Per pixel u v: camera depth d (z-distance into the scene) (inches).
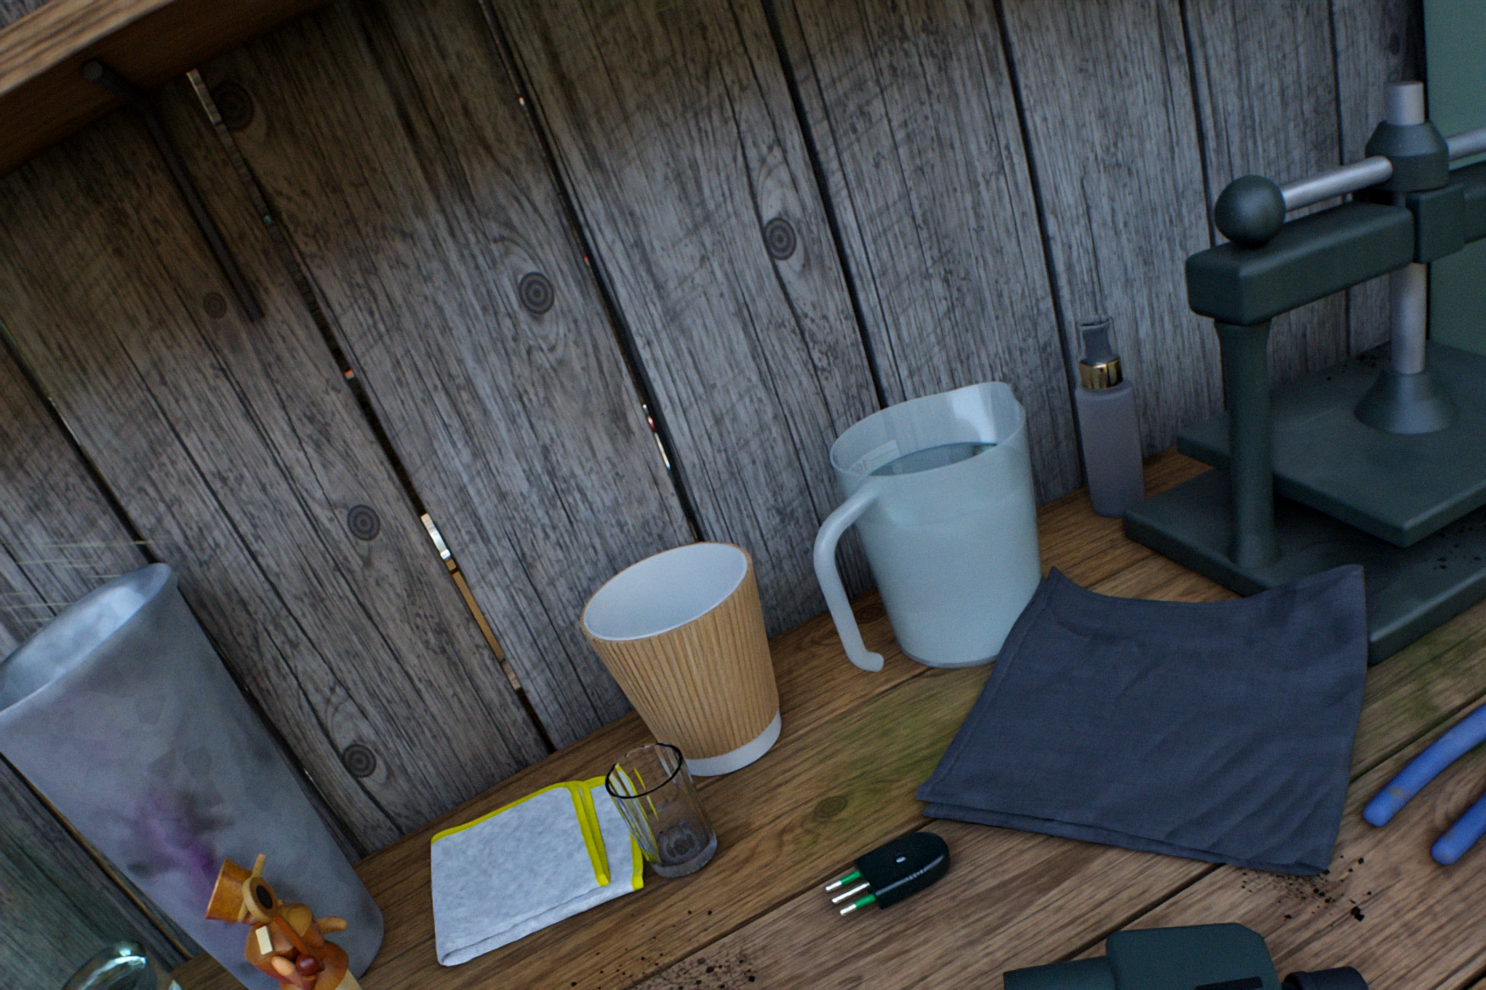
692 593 24.42
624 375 22.65
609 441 23.45
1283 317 28.13
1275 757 19.00
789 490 25.93
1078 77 21.76
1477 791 17.08
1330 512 20.66
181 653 18.23
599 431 23.22
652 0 17.87
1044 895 18.88
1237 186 16.84
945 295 24.23
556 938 22.34
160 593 17.63
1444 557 20.44
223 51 15.23
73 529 19.65
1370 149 17.73
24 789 22.29
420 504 30.88
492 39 17.33
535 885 23.38
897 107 20.94
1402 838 16.99
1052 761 20.94
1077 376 26.94
